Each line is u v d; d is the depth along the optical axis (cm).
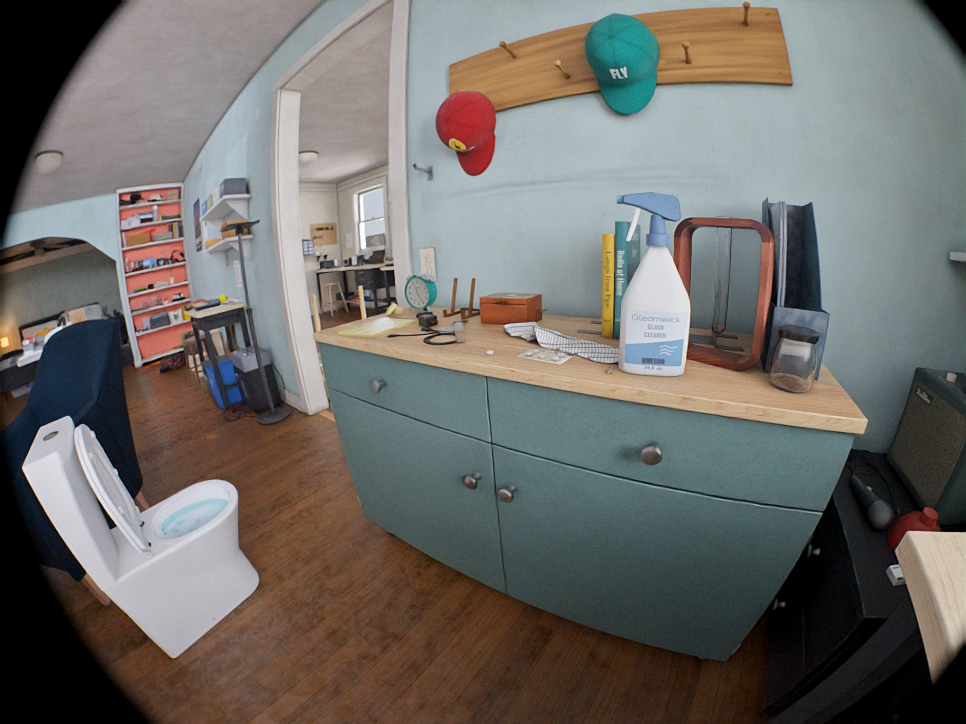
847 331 60.2
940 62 25.1
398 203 112.8
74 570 36.1
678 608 53.2
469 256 106.4
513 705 54.1
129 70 79.8
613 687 56.9
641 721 47.0
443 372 64.4
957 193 35.1
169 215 312.0
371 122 305.2
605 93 70.4
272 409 192.1
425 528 86.1
